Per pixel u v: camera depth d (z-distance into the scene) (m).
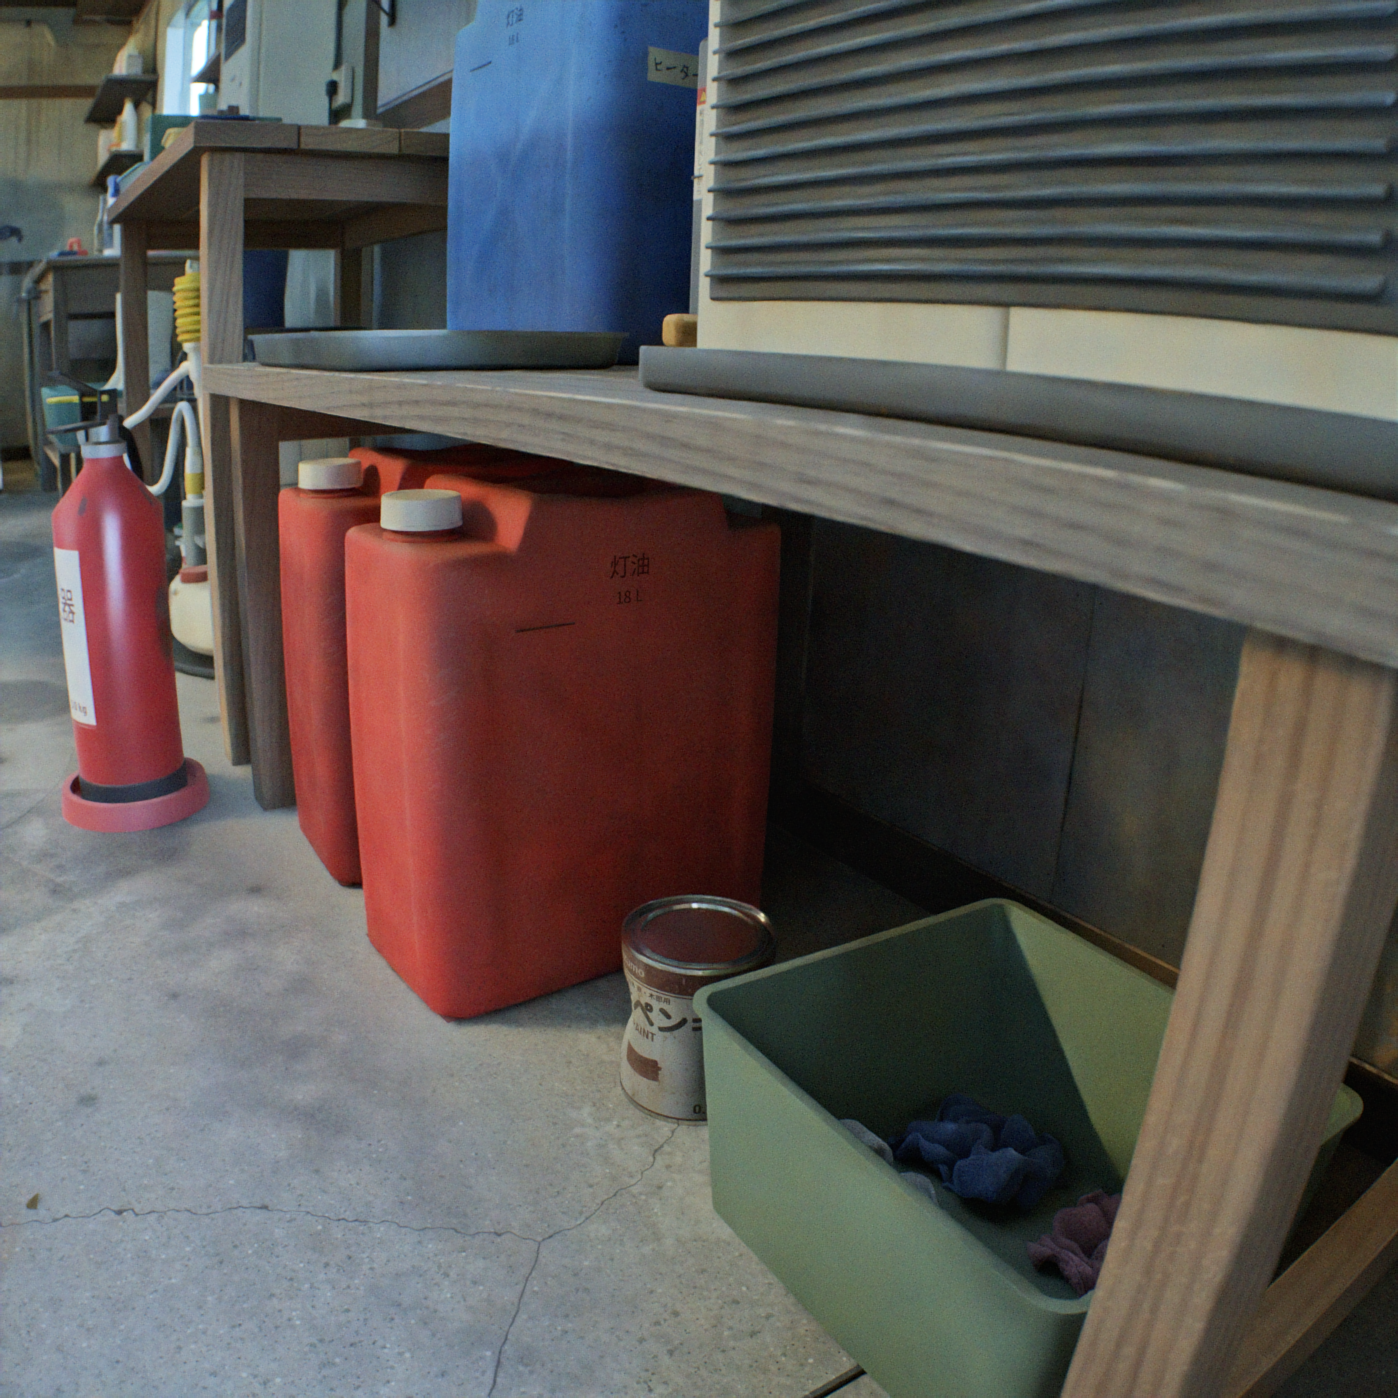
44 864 1.123
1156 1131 0.326
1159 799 0.884
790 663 1.251
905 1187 0.516
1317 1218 0.690
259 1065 0.835
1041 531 0.307
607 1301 0.637
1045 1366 0.457
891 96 0.422
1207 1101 0.309
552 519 0.836
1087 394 0.350
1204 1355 0.323
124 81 4.022
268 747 1.274
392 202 1.351
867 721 1.165
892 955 0.756
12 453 5.044
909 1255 0.526
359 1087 0.822
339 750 1.077
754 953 0.793
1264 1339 0.434
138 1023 0.871
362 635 0.899
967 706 1.047
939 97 0.397
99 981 0.924
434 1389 0.563
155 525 1.191
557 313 1.055
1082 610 0.923
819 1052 0.741
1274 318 0.314
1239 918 0.295
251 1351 0.572
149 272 3.151
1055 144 0.367
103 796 1.226
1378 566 0.228
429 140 1.303
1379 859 0.275
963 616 1.035
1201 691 0.838
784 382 0.473
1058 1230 0.666
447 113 1.787
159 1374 0.545
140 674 1.206
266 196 1.251
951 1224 0.491
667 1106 0.801
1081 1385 0.360
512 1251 0.672
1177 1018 0.316
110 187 3.054
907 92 0.418
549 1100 0.824
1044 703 0.971
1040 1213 0.710
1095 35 0.335
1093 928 0.955
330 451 1.817
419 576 0.801
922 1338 0.529
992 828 1.042
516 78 1.060
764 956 0.783
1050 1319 0.445
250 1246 0.652
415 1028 0.902
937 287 0.426
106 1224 0.651
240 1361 0.564
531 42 1.023
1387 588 0.227
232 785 1.361
